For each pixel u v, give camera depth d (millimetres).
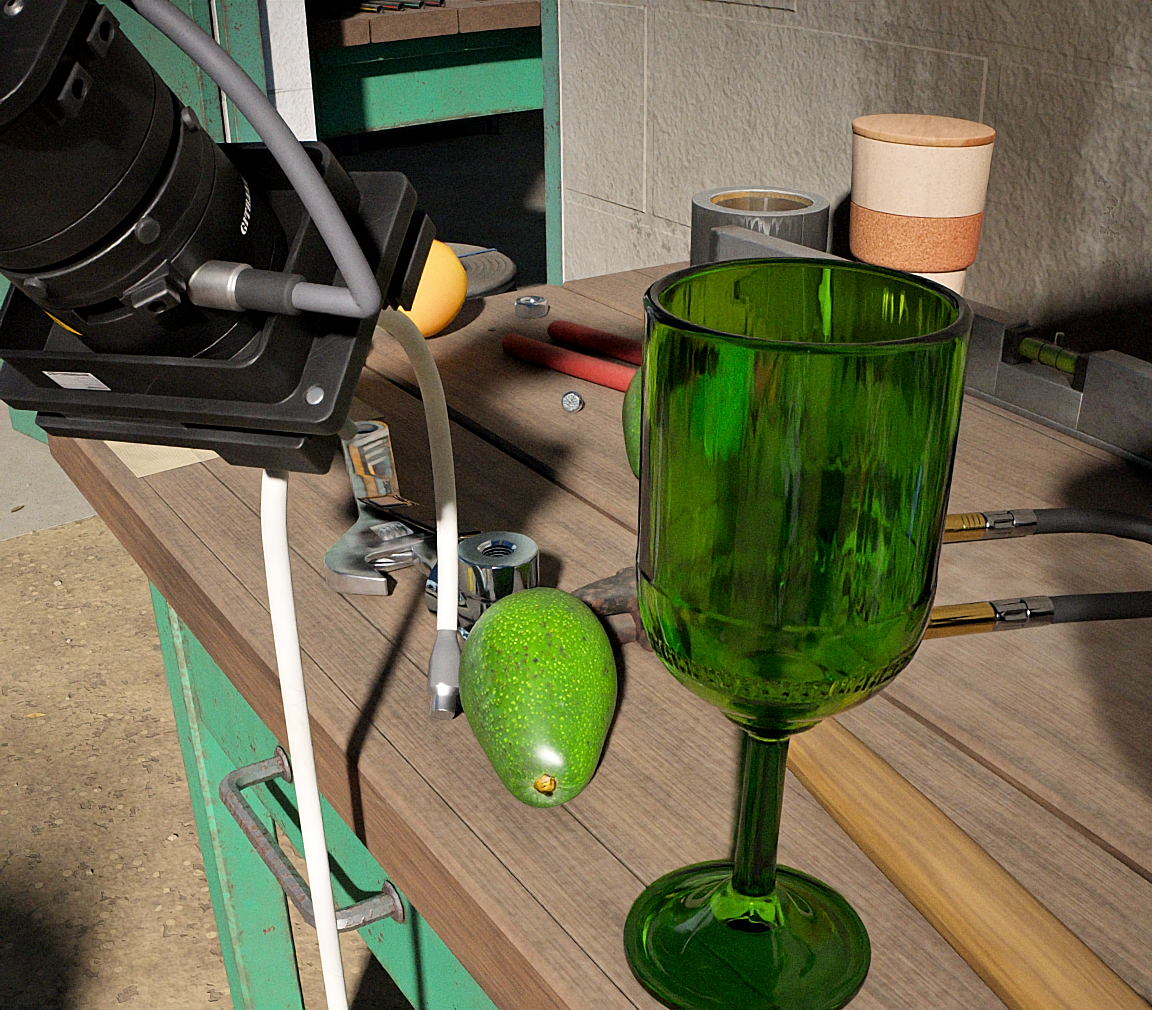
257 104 263
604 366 814
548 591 491
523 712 466
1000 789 482
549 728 464
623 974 419
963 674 544
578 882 455
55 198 267
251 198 316
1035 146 836
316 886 488
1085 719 515
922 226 819
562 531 664
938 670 547
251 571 649
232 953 1100
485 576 531
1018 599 540
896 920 431
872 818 441
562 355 836
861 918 433
